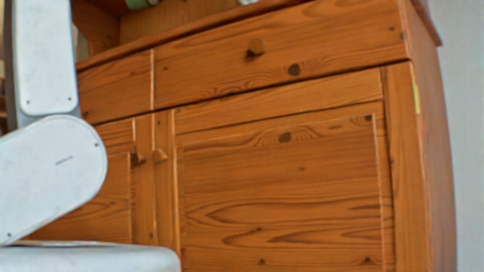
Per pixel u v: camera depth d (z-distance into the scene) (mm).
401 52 830
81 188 647
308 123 920
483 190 1143
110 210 1171
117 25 1875
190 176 1050
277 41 970
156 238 1083
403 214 798
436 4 1260
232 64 1022
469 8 1204
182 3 1724
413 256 778
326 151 891
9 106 701
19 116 653
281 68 959
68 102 695
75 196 639
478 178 1154
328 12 916
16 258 439
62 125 644
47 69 681
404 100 819
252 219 957
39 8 684
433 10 1264
